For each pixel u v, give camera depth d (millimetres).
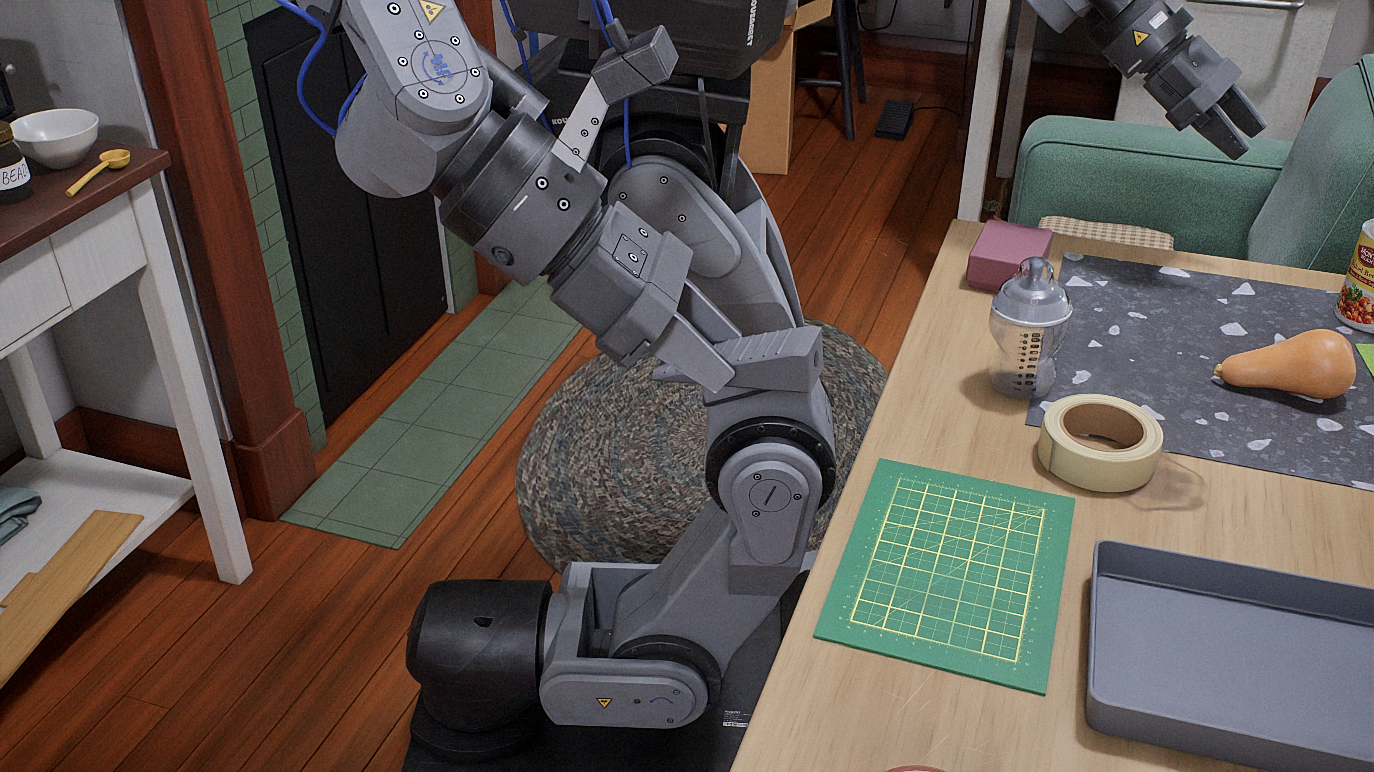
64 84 1837
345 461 2364
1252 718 893
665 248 816
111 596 2068
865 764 864
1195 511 1091
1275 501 1102
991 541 1054
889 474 1131
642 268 780
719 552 1426
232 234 1979
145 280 1771
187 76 1820
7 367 1985
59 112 1688
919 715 900
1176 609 984
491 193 744
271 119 2107
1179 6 1312
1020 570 1024
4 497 1916
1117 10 1299
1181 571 999
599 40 1060
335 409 2459
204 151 1883
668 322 764
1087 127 2178
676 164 1139
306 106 779
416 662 1538
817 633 965
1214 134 1327
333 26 726
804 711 903
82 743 1815
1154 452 1102
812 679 929
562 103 1122
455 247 2760
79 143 1627
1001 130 3715
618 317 774
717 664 1524
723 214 1160
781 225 3202
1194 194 2119
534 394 2558
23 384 2012
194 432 1913
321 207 2279
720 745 1591
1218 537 1062
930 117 3804
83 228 1628
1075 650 953
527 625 1524
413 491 2287
